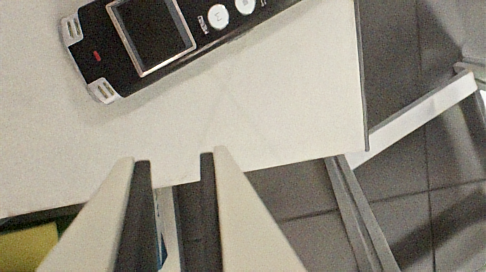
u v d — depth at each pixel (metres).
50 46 0.194
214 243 0.058
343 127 0.222
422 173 1.188
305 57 0.215
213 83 0.207
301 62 0.215
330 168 0.936
